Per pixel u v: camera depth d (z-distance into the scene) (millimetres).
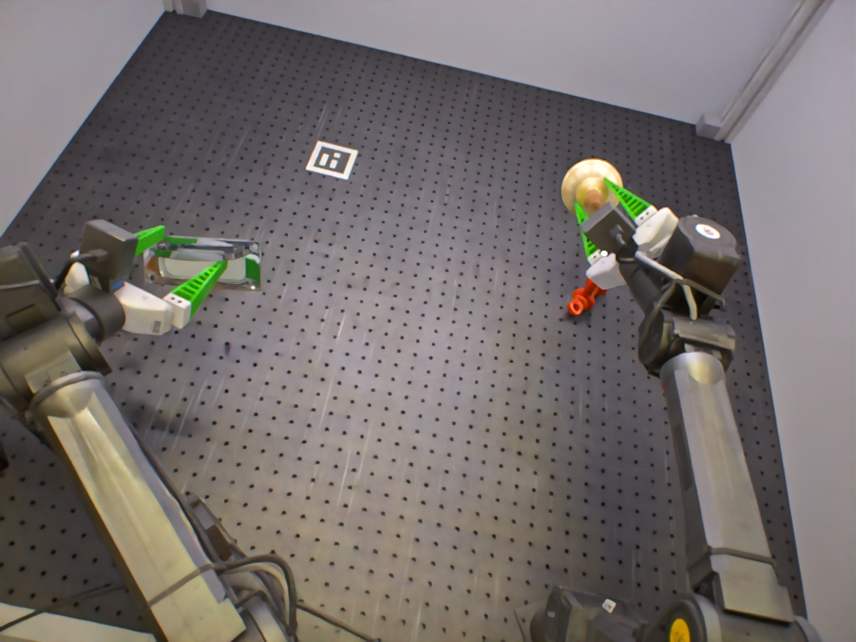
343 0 1266
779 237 1093
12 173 947
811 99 1085
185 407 853
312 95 1233
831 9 1081
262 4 1301
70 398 443
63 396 441
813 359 933
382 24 1296
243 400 872
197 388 870
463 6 1236
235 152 1120
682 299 608
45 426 441
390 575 789
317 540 798
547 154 1247
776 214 1118
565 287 1070
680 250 595
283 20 1325
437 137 1223
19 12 884
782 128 1160
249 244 720
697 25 1192
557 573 811
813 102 1077
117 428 445
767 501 912
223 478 810
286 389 890
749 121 1294
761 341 1073
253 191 1078
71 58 1028
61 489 778
